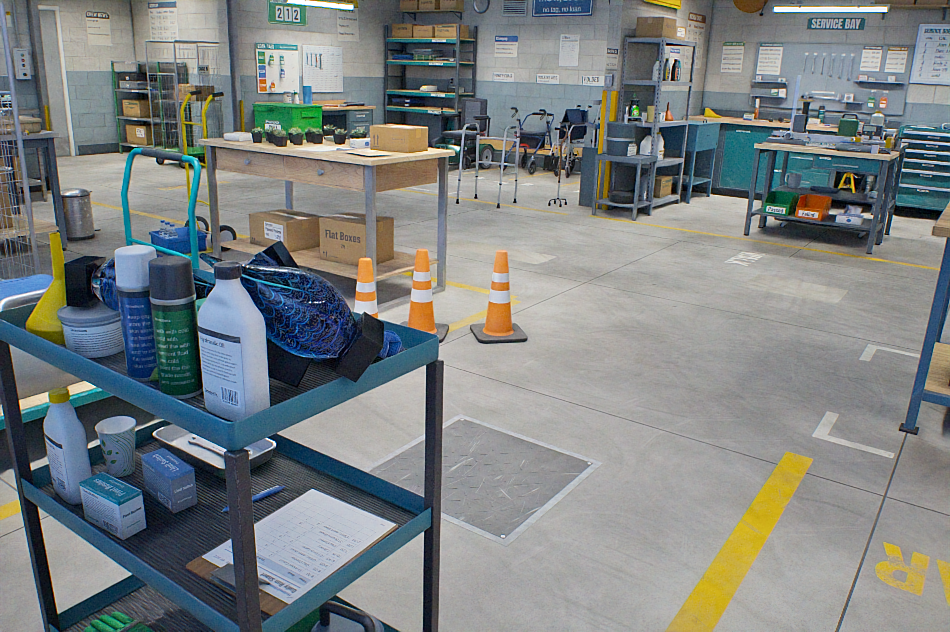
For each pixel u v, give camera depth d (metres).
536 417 3.109
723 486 2.625
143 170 9.687
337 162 4.223
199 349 1.159
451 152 4.553
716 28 9.272
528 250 5.991
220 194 8.078
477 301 4.634
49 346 1.255
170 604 1.720
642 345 3.975
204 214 6.997
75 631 1.622
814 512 2.479
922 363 2.984
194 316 1.134
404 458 2.745
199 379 1.164
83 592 1.988
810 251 6.309
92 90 10.956
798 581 2.132
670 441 2.940
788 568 2.189
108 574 2.064
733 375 3.613
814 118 8.852
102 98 11.104
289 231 4.801
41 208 7.068
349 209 7.448
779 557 2.239
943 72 7.992
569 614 1.979
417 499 1.479
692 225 7.230
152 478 1.483
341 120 10.737
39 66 7.617
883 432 3.065
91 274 1.305
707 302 4.772
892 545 2.307
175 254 3.070
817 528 2.390
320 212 7.254
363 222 4.525
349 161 4.089
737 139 8.830
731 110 9.385
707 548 2.275
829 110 8.755
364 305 3.694
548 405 3.225
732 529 2.374
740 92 9.290
